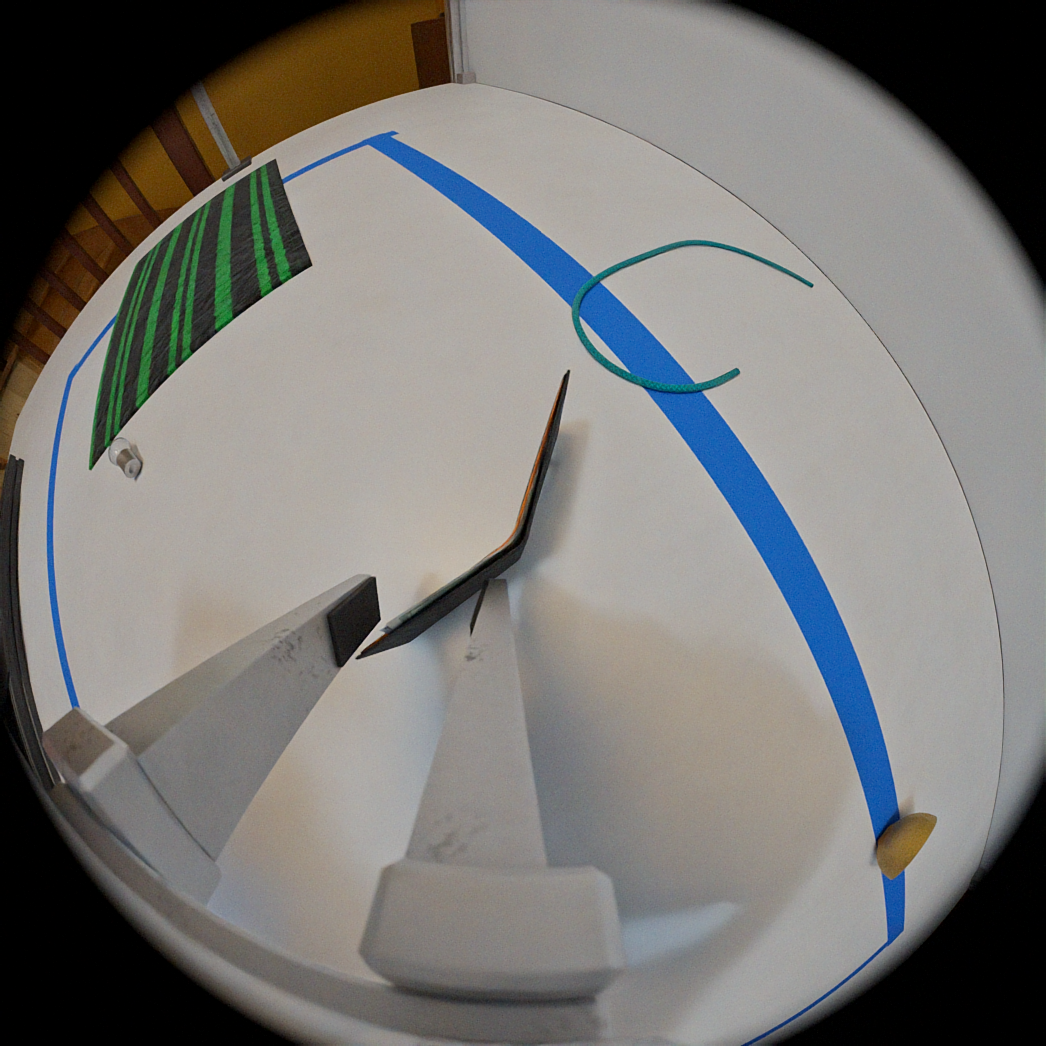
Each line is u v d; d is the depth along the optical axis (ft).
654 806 0.457
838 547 0.547
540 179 0.728
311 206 0.712
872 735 0.474
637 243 0.672
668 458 0.564
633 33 0.379
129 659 0.449
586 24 0.411
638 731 0.482
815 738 0.478
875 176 0.329
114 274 0.760
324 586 0.508
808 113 0.320
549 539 0.533
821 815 0.442
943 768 0.440
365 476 0.543
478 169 0.739
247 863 0.383
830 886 0.393
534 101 0.942
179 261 0.679
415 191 0.710
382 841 0.429
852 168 0.369
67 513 0.498
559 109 0.911
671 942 0.385
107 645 0.447
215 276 0.639
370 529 0.527
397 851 0.426
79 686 0.405
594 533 0.536
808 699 0.492
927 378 0.584
